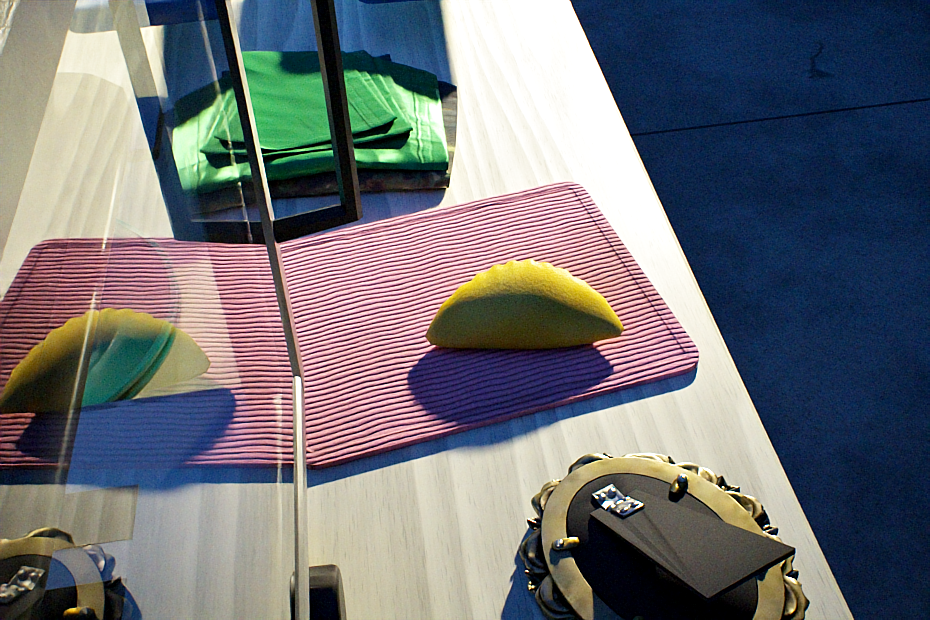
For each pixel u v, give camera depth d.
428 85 0.757
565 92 0.763
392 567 0.473
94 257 0.266
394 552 0.479
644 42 2.476
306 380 0.556
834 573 1.409
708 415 0.530
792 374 1.675
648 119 2.236
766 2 2.584
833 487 1.511
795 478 1.525
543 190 0.671
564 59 0.797
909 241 1.899
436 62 0.804
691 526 0.440
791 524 0.480
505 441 0.524
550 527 0.470
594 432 0.525
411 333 0.579
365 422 0.533
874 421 1.597
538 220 0.648
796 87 2.296
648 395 0.542
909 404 1.619
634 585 0.447
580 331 0.557
